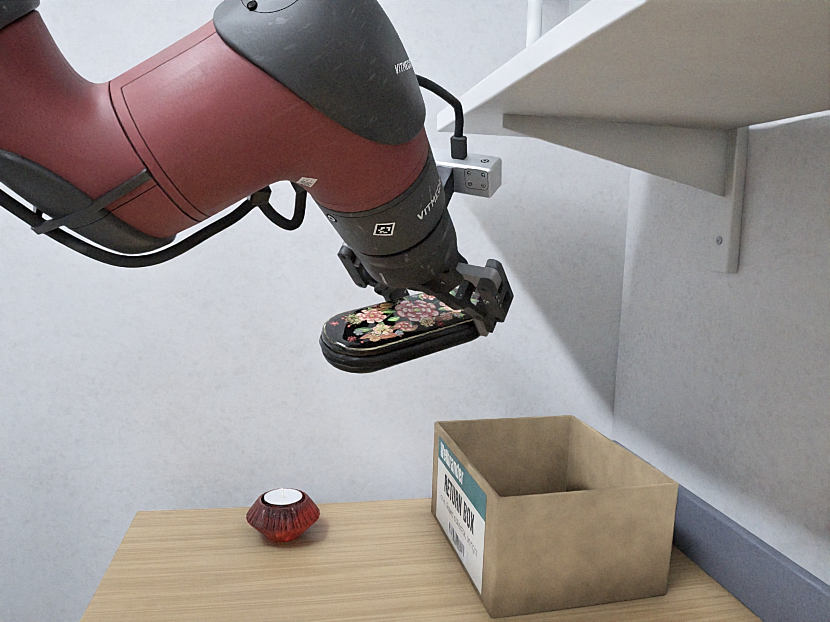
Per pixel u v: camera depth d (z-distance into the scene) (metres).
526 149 0.739
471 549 0.550
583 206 0.762
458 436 0.685
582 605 0.520
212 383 0.706
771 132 0.532
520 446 0.704
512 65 0.419
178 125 0.290
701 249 0.630
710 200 0.616
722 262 0.578
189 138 0.293
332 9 0.283
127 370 0.687
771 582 0.492
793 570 0.470
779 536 0.520
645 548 0.526
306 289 0.712
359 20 0.291
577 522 0.507
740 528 0.539
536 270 0.762
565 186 0.754
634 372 0.757
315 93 0.293
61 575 0.702
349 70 0.294
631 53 0.333
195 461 0.715
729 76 0.371
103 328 0.676
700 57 0.334
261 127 0.298
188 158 0.297
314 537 0.628
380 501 0.716
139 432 0.698
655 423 0.711
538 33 0.522
